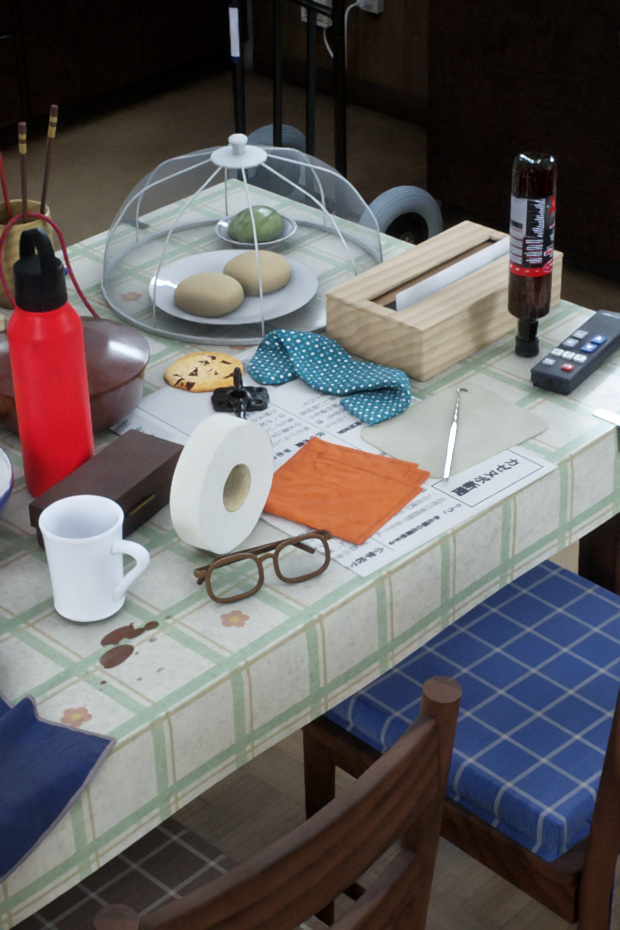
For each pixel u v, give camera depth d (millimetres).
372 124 4765
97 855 1611
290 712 1750
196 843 1832
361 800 1395
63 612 1728
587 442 1986
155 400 2083
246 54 5110
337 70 3682
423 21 4615
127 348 2037
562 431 2007
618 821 1769
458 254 2242
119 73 4782
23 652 1698
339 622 1757
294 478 1929
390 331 2106
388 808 1435
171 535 1854
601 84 3725
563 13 3721
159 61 4867
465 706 2001
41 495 1825
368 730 2007
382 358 2133
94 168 4562
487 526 1890
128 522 1844
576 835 1883
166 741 1630
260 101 4921
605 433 2003
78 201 4395
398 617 1827
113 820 1612
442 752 1492
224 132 4742
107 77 4757
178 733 1638
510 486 1915
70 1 4584
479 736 1959
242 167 2226
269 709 1724
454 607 1899
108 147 4675
